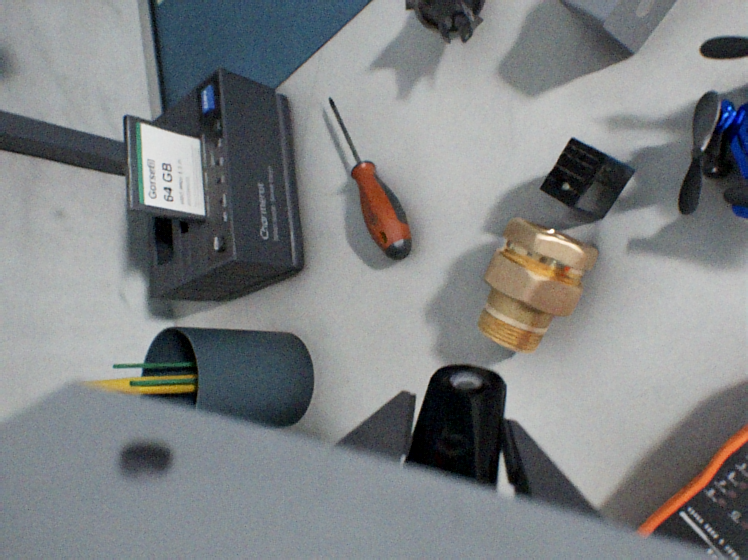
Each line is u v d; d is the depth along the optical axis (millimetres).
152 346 434
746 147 248
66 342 538
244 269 445
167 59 658
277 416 439
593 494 308
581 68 331
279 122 488
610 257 311
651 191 300
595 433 309
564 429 320
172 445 80
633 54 313
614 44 320
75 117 620
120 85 672
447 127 390
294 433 468
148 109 687
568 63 337
